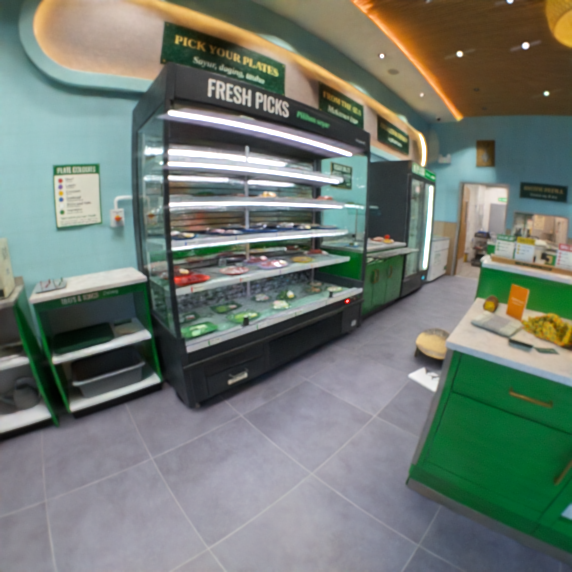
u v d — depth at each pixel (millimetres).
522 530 642
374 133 3660
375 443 1352
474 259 6884
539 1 1211
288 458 1272
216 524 886
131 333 1591
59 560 569
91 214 1544
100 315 1703
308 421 1551
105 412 1470
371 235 3867
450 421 855
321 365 2184
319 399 1759
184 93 1106
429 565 667
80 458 1084
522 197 4098
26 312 1244
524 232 7858
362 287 2632
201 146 1856
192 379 1505
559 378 561
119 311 1801
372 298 3081
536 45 1782
